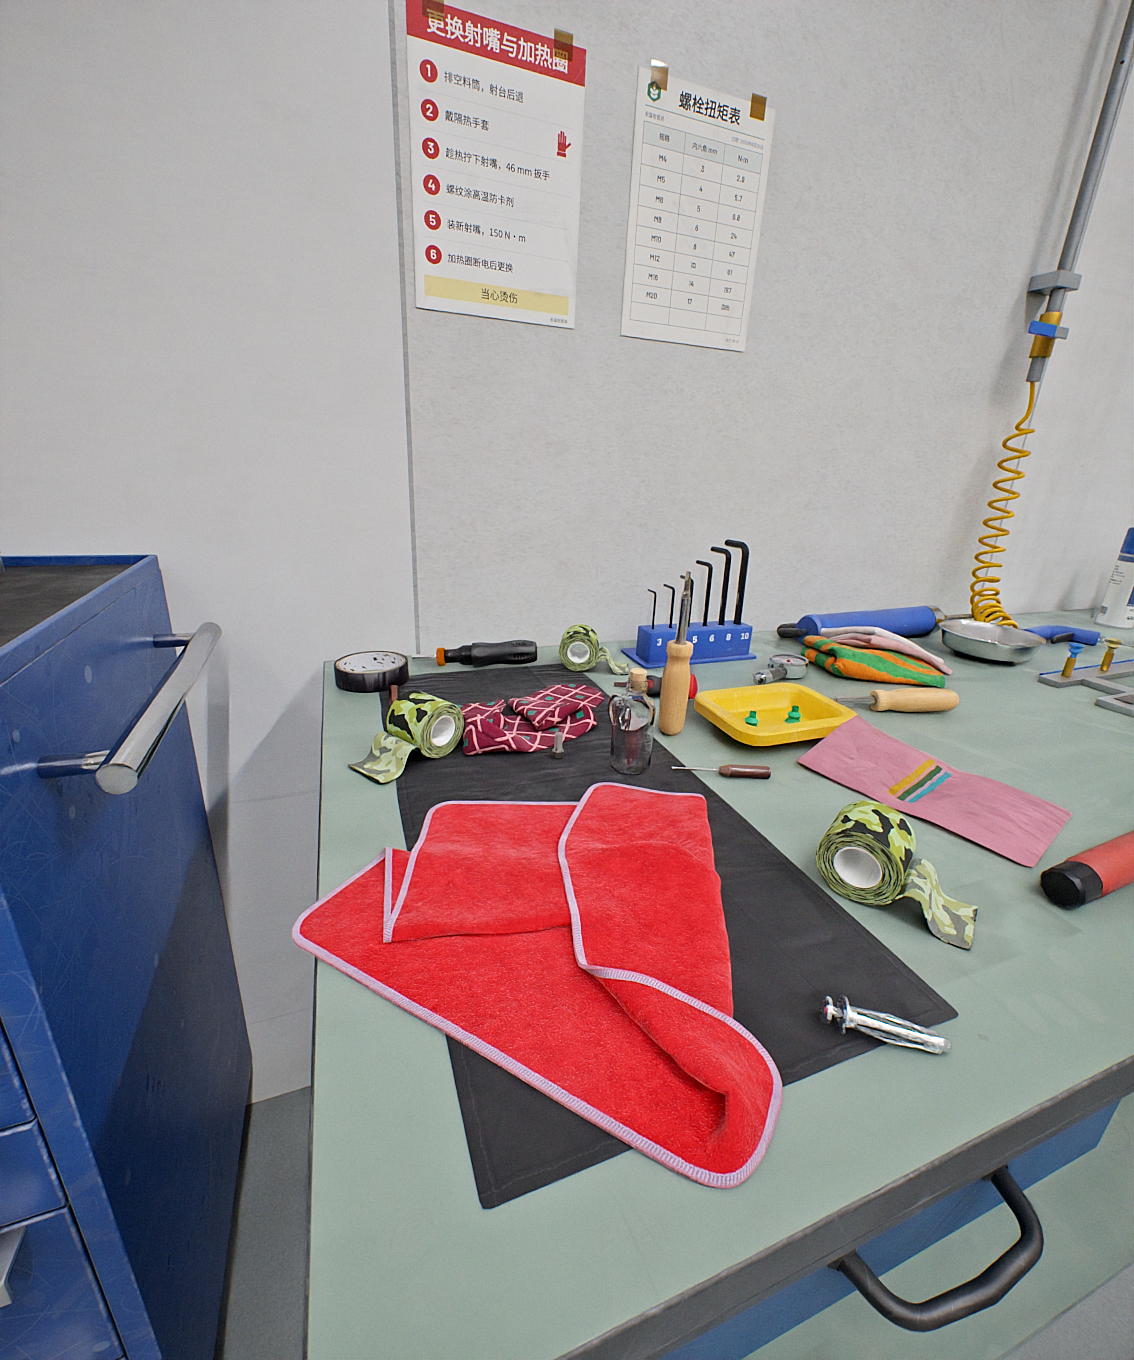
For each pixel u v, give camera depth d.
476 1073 0.286
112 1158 0.463
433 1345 0.199
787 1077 0.292
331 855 0.433
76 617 0.479
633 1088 0.281
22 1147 0.410
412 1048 0.297
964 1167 0.273
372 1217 0.231
